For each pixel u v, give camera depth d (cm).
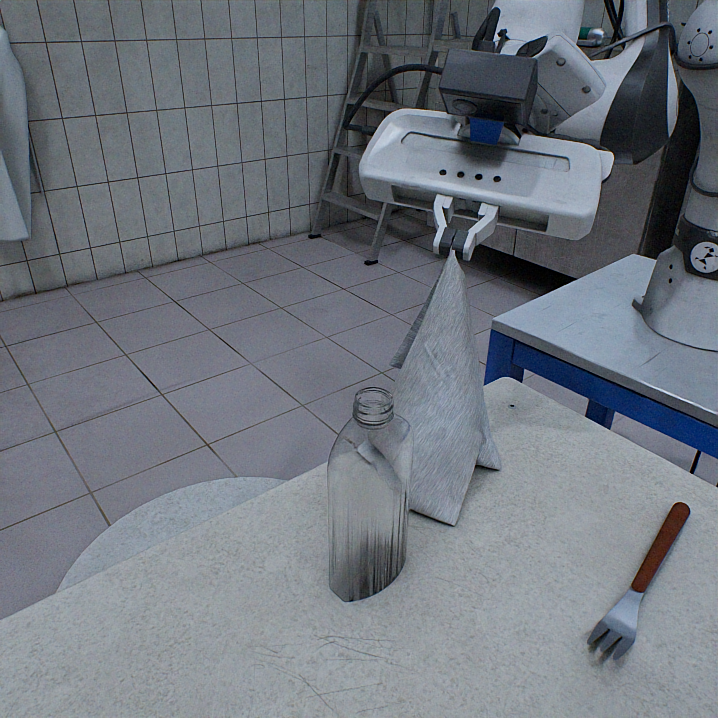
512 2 54.7
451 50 45.1
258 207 290.4
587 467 59.1
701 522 52.9
